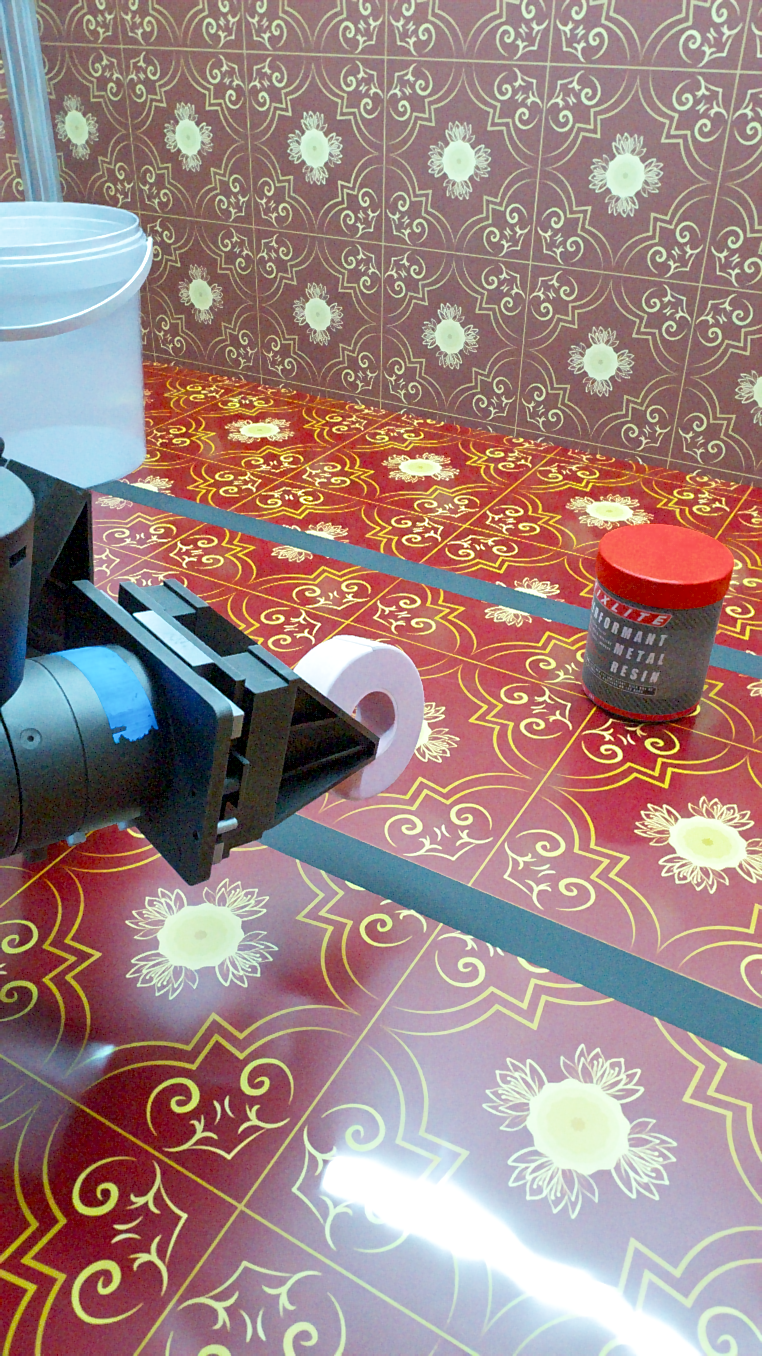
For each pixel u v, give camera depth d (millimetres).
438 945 456
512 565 768
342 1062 405
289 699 348
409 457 949
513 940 459
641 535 594
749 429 880
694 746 582
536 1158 372
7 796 302
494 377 978
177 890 482
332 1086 396
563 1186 364
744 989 438
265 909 473
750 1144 378
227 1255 342
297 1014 424
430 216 935
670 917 472
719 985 440
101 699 326
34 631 401
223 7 942
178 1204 356
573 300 905
